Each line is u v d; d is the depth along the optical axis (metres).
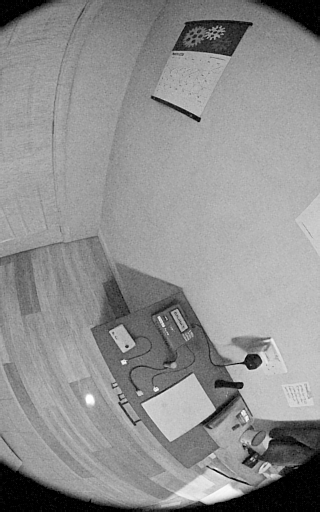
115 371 0.385
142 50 0.419
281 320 0.307
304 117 0.157
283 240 0.288
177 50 0.295
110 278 1.435
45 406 0.612
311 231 0.227
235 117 0.291
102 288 1.358
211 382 0.427
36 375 0.748
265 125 0.240
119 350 0.428
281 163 0.246
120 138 0.811
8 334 0.829
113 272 1.443
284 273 0.296
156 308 0.546
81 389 0.819
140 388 0.371
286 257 0.287
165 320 0.483
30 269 1.206
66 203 1.138
